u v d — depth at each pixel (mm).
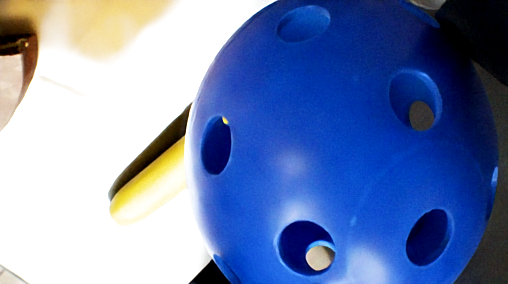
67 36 197
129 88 216
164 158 224
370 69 71
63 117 213
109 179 235
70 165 225
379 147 68
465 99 74
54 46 197
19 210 227
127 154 232
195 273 281
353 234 69
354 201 68
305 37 120
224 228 81
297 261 124
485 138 76
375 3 80
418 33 77
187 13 208
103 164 230
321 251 222
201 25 213
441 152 69
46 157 219
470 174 72
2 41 183
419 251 113
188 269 278
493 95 206
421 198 69
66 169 225
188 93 226
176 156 221
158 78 219
